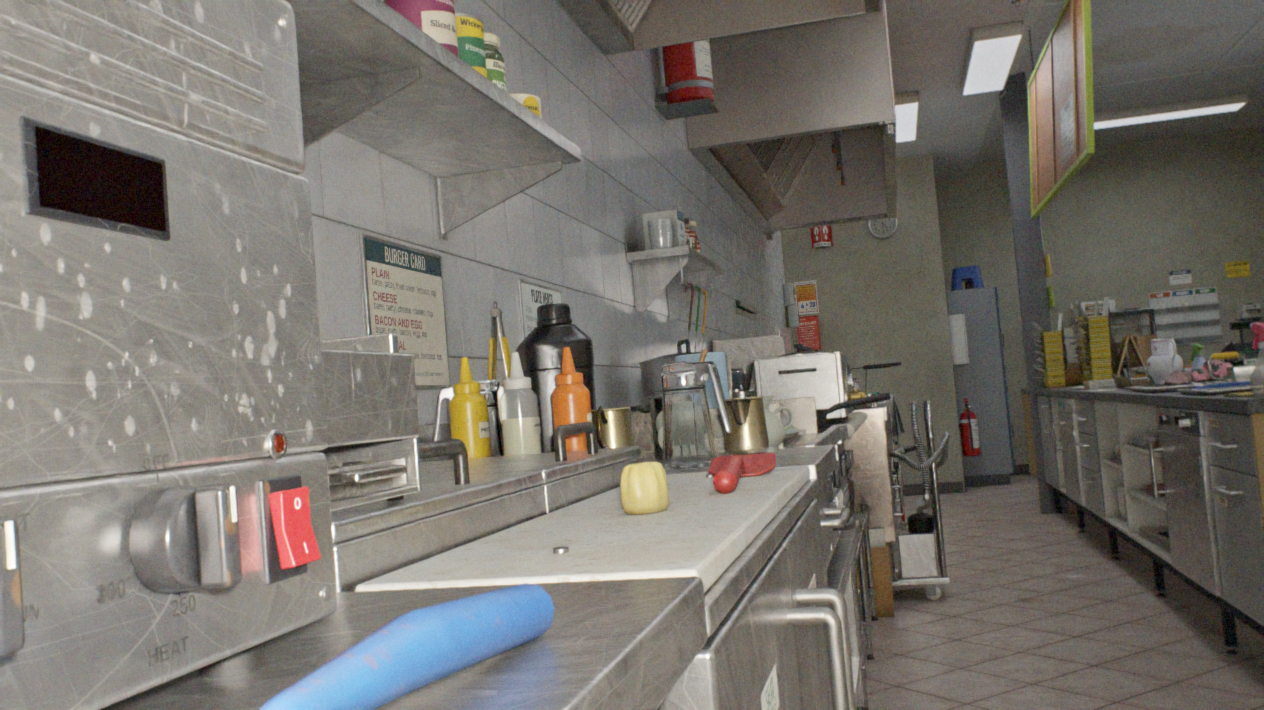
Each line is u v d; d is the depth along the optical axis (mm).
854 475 4839
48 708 336
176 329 412
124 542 375
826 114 4795
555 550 800
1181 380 4672
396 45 1346
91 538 360
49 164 354
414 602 636
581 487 1278
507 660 465
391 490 654
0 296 332
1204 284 10388
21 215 343
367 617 599
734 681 718
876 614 4665
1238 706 3120
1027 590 5027
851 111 4769
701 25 3462
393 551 802
